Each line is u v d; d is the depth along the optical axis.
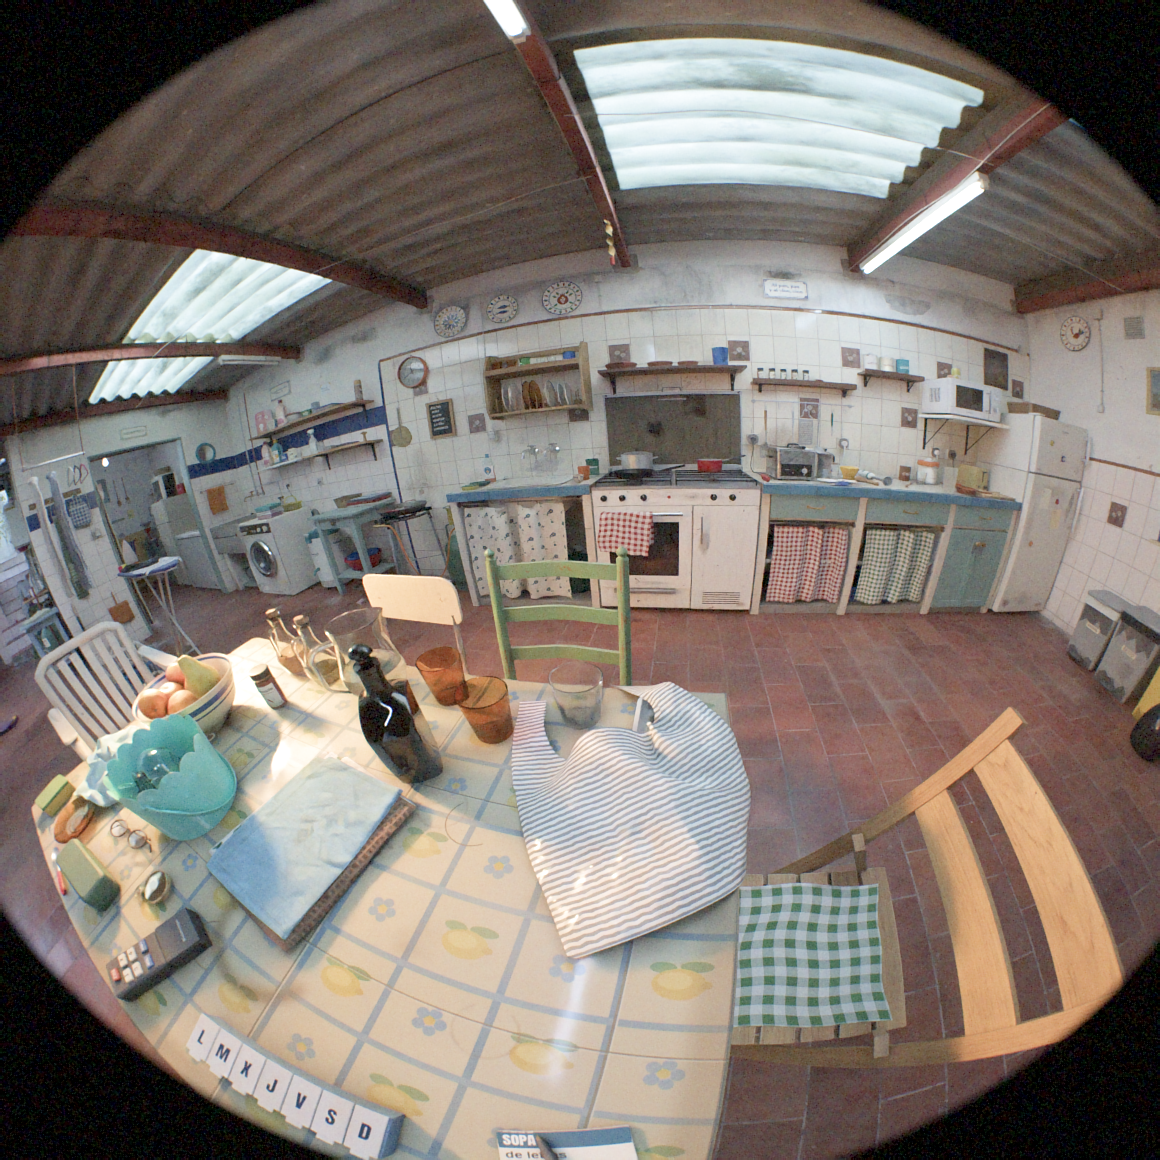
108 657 0.746
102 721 0.643
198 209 0.471
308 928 0.198
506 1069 0.100
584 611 0.956
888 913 0.335
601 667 1.829
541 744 0.493
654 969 0.199
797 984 0.270
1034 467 1.303
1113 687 0.802
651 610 2.361
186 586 3.678
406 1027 0.126
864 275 1.540
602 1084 0.089
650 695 0.550
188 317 1.203
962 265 1.208
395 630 2.302
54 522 1.225
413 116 0.474
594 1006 0.166
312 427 2.816
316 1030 0.094
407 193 0.964
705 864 0.276
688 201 1.238
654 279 1.887
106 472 2.894
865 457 2.117
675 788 0.362
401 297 1.896
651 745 0.461
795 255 1.602
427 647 2.088
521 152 0.830
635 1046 0.125
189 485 2.665
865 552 1.895
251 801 0.349
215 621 2.538
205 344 1.581
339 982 0.154
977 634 1.623
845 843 0.449
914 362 1.726
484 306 2.144
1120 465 0.853
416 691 0.622
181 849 0.234
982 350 1.502
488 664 1.904
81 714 0.563
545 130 0.683
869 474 1.955
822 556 1.986
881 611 2.024
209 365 2.059
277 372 2.616
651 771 0.384
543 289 2.033
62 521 0.848
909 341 1.669
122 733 0.377
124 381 1.392
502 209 1.253
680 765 0.418
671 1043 0.124
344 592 2.960
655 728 0.465
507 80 0.386
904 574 1.854
